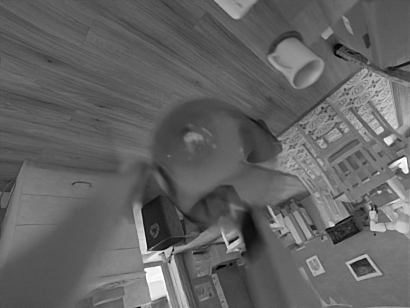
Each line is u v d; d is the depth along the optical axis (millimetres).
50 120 1324
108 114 1450
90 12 965
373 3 561
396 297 4166
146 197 2516
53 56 1051
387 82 2354
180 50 1274
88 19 984
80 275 56
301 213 4594
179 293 4710
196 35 1236
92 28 1020
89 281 56
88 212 77
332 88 2088
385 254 4290
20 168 1532
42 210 1347
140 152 1862
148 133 1716
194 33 1223
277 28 502
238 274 6319
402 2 597
